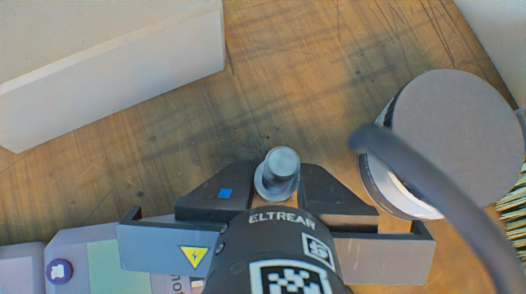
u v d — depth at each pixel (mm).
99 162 285
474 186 213
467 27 338
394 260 177
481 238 65
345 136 300
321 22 330
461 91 231
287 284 118
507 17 302
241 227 159
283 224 154
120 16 226
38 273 228
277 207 168
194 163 289
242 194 216
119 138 292
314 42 324
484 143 221
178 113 300
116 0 230
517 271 62
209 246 179
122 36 223
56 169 282
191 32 244
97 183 281
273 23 328
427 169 71
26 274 225
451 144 220
